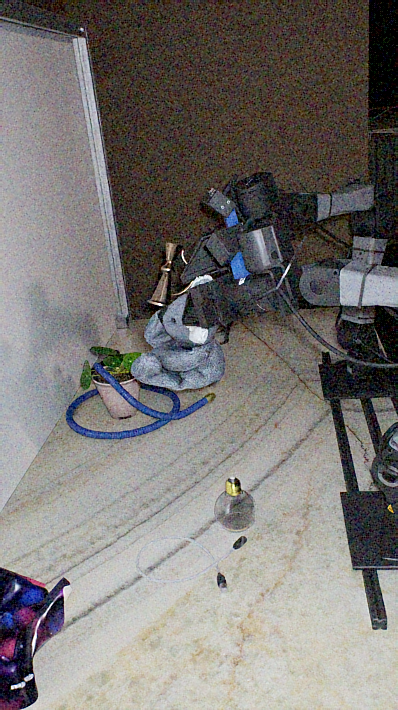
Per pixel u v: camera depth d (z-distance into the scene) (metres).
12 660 0.823
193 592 0.950
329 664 0.809
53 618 0.839
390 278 0.829
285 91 2.121
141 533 1.091
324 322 1.943
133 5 2.066
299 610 0.896
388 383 1.461
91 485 1.245
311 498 1.133
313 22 2.029
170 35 2.090
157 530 1.094
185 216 2.333
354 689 0.772
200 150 2.231
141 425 1.452
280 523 1.078
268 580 0.957
